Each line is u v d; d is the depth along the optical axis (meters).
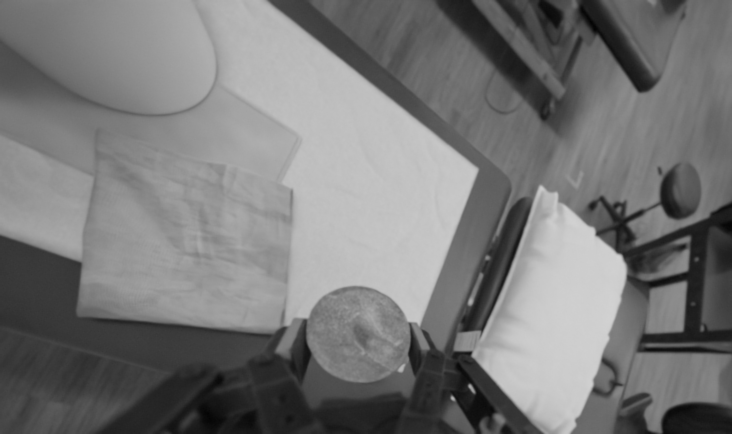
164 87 0.257
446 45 1.151
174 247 0.280
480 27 1.219
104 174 0.259
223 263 0.300
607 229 1.480
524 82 1.336
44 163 0.247
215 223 0.289
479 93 1.228
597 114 1.572
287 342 0.093
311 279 0.344
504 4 1.270
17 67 0.237
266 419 0.056
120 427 0.051
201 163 0.286
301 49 0.332
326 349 0.112
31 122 0.242
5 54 0.234
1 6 0.180
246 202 0.301
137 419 0.053
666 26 1.059
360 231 0.368
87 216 0.250
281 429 0.054
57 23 0.193
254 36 0.311
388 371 0.122
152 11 0.216
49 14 0.187
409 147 0.394
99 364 0.741
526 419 0.084
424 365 0.099
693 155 2.046
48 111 0.246
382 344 0.122
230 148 0.303
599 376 0.600
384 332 0.123
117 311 0.256
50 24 0.192
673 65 1.892
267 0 0.318
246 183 0.299
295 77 0.329
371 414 0.071
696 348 1.289
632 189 1.737
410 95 0.396
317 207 0.344
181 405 0.059
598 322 0.432
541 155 1.399
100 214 0.252
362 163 0.366
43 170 0.246
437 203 0.417
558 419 0.432
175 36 0.239
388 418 0.071
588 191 1.560
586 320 0.418
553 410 0.419
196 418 0.074
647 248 1.060
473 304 0.501
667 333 0.958
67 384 0.717
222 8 0.298
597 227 1.604
